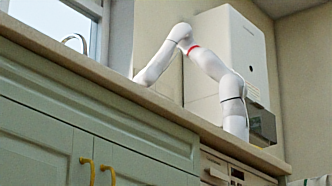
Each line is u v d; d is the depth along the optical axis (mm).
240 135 2296
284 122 3987
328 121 3781
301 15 4181
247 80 3032
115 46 2908
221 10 3088
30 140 1395
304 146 3832
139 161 1706
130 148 1689
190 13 3351
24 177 1349
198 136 1993
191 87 3043
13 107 1374
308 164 3771
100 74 1607
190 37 2684
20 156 1356
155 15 3053
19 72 1418
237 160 2261
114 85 1659
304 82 3990
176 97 3019
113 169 1547
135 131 1733
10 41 1417
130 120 1729
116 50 2893
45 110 1457
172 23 3167
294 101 3991
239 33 3096
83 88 1591
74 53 1543
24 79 1428
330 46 3950
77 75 1584
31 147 1399
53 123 1468
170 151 1856
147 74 2505
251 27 3238
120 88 1676
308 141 3826
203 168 1999
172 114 1848
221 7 3094
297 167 3814
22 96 1406
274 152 3780
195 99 3001
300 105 3952
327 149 3721
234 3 3854
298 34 4145
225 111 2355
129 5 2945
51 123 1463
